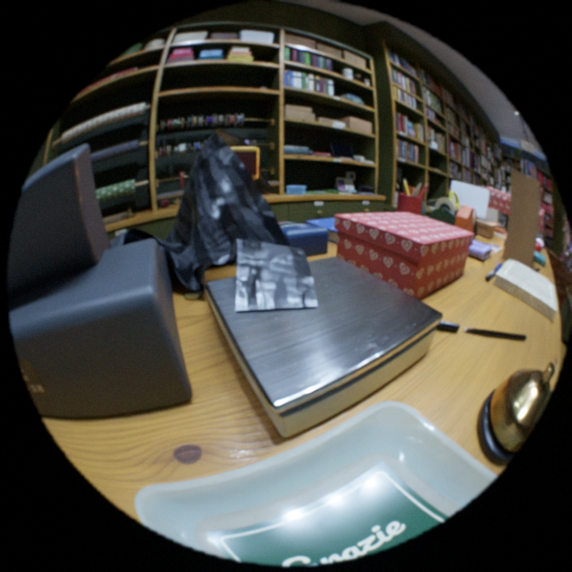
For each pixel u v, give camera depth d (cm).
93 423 9.5
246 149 28.3
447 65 151.9
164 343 11.2
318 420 12.2
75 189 8.0
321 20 114.0
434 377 15.0
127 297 9.6
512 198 35.5
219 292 19.5
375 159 191.6
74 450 6.1
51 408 7.2
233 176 24.3
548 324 16.7
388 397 14.0
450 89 194.5
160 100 101.3
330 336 14.4
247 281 18.3
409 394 13.9
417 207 56.5
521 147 71.6
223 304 17.8
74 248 9.9
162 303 11.4
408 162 206.0
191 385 15.0
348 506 6.9
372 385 13.7
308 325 15.4
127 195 128.4
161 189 140.3
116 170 116.0
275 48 109.7
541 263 41.0
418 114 194.4
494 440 7.2
